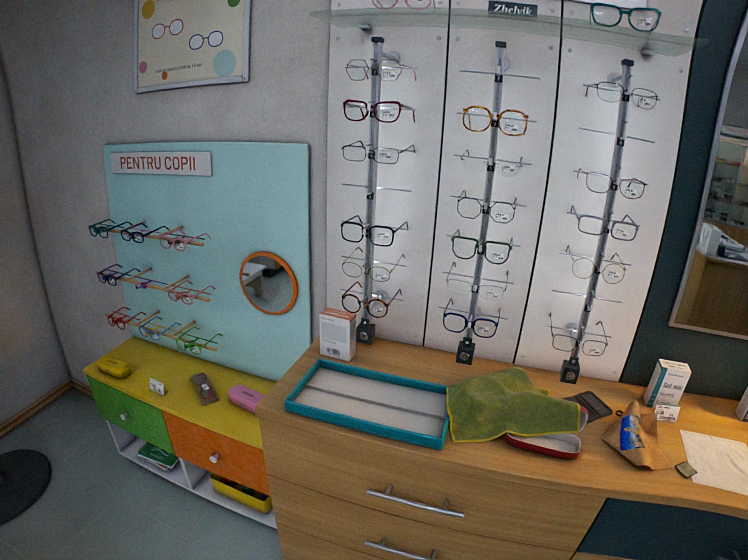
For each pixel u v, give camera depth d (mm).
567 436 850
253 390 1349
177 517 1454
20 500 1345
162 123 1250
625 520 744
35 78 1383
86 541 1264
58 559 1181
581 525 784
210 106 1172
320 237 1215
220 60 1100
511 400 870
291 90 1078
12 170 1574
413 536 958
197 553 1317
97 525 1338
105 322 1746
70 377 2095
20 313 1739
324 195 1163
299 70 1050
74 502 1412
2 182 1538
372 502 951
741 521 653
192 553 1313
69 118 1390
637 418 821
